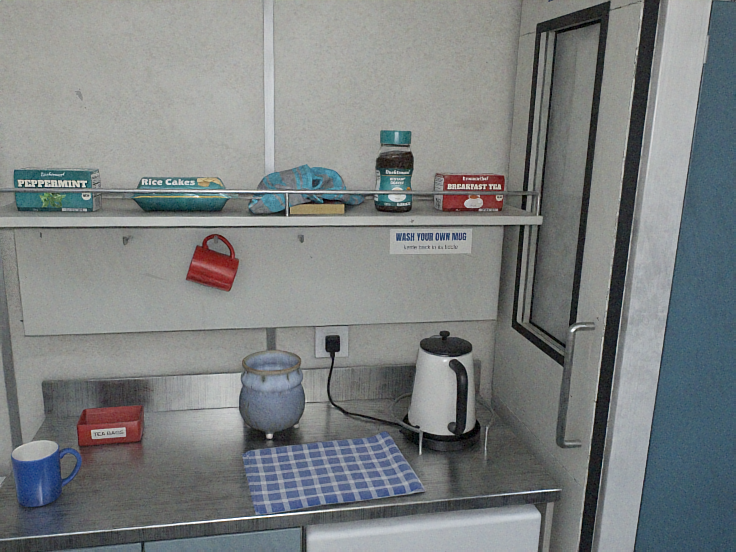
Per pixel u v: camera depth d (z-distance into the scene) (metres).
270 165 1.482
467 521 1.243
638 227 1.130
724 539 1.377
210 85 1.418
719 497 1.346
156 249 1.389
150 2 1.357
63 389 1.501
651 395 1.215
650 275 1.152
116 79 1.379
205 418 1.530
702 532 1.360
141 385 1.535
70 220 1.158
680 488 1.320
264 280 1.451
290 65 1.441
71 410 1.516
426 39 1.485
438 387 1.399
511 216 1.321
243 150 1.465
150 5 1.358
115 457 1.345
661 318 1.178
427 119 1.530
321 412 1.578
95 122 1.391
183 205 1.240
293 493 1.224
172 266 1.404
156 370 1.547
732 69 1.121
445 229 1.505
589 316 1.207
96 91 1.377
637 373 1.197
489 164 1.586
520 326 1.502
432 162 1.557
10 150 1.372
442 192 1.283
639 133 1.083
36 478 1.152
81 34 1.346
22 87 1.348
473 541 1.252
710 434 1.302
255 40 1.414
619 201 1.108
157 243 1.386
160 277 1.405
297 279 1.465
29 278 1.353
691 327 1.232
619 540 1.283
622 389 1.199
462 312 1.565
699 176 1.158
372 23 1.454
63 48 1.346
